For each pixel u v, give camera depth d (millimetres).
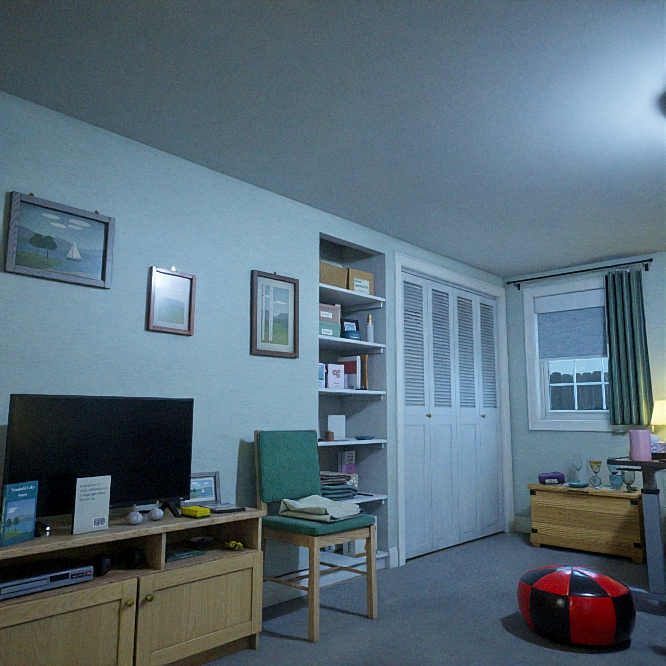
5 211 2303
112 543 2462
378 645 2542
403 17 1897
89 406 2254
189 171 2959
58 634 1907
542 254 4642
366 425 4066
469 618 2887
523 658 2417
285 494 3011
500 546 4488
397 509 3931
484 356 5092
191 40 2017
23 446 2077
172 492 2465
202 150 2844
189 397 2833
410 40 2012
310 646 2528
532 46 2045
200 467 2842
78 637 1952
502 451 5156
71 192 2503
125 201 2683
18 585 1881
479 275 5101
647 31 1970
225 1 1828
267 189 3327
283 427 3261
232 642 2452
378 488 3939
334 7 1852
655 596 2950
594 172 3090
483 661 2384
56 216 2439
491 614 2947
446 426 4547
